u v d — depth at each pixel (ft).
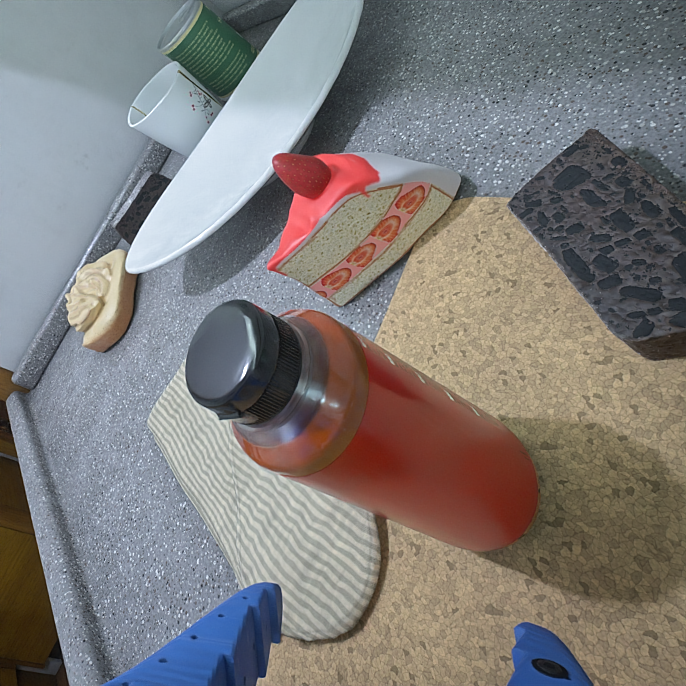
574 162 0.752
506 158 0.934
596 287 0.652
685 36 0.793
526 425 0.693
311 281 1.017
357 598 0.729
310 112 1.285
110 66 2.229
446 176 0.944
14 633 5.298
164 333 1.576
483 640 0.617
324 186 0.934
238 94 1.731
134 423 1.458
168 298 1.666
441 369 0.823
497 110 1.004
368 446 0.485
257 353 0.466
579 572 0.581
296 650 0.783
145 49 2.284
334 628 0.733
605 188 0.700
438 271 0.917
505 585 0.627
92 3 2.168
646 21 0.855
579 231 0.700
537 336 0.737
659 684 0.499
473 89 1.080
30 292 2.196
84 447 1.614
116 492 1.362
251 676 0.353
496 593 0.630
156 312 1.683
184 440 1.165
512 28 1.080
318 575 0.773
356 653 0.717
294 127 1.497
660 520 0.552
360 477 0.498
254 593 0.398
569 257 0.695
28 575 5.292
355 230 0.947
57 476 1.656
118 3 2.213
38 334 2.189
